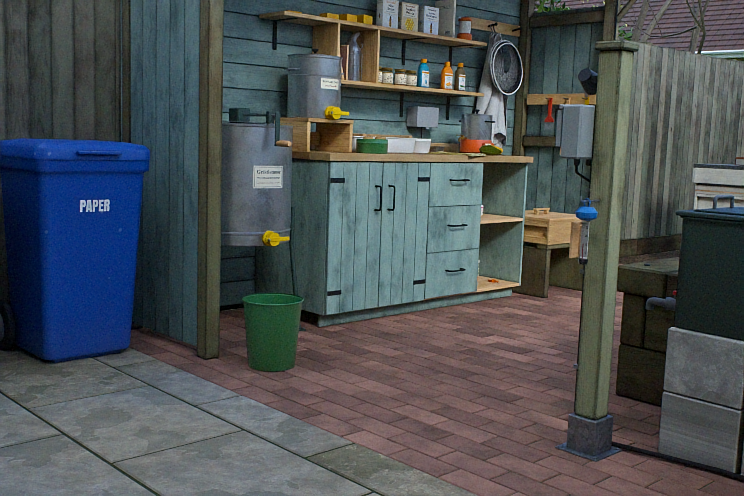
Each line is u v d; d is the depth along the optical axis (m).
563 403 3.128
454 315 4.627
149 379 3.246
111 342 3.545
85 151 3.266
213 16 3.382
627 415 3.015
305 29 4.607
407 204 4.446
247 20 4.349
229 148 3.728
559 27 5.672
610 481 2.418
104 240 3.436
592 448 2.597
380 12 4.801
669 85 7.481
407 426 2.819
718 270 2.490
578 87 5.594
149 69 3.742
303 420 2.843
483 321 4.501
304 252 4.240
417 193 4.486
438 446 2.643
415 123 5.153
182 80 3.547
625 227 7.269
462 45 5.315
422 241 4.557
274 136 3.803
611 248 2.548
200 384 3.205
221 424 2.775
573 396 3.218
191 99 3.505
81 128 3.902
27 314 3.454
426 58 5.267
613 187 2.516
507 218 5.109
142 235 3.884
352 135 4.558
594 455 2.598
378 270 4.357
